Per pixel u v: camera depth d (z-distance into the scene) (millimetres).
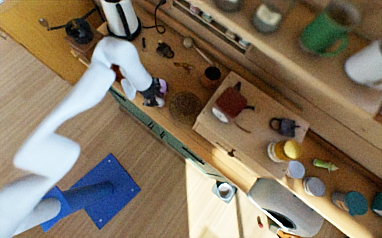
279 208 1263
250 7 497
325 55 425
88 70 454
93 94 450
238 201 1603
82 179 1548
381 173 853
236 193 1621
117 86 870
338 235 1588
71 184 1542
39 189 446
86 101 444
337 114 749
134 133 1705
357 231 846
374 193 902
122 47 466
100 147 1645
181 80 904
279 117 681
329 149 931
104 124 1707
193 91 892
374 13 447
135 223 1495
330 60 466
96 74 451
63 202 856
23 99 1718
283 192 1273
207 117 660
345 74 457
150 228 1493
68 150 422
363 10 455
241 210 1584
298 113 895
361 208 795
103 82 462
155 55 934
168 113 850
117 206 1509
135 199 1546
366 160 848
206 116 660
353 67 440
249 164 705
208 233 1514
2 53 1835
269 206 1306
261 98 698
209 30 753
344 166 929
